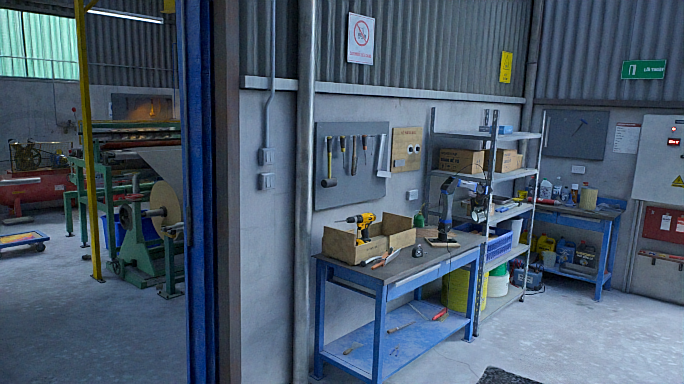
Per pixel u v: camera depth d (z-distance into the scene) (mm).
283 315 2933
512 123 5129
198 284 2657
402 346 3216
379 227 3403
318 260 2994
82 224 5600
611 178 4808
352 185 3181
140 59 8293
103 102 7916
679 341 3822
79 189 5516
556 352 3582
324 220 3084
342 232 2846
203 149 2565
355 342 3244
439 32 3789
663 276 4608
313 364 3224
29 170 6777
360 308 3536
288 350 3016
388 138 3406
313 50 2636
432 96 3743
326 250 2956
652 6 4410
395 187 3638
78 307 4061
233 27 2354
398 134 3536
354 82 3101
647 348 3691
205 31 2427
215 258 2711
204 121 2528
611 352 3610
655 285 4662
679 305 4542
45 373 3091
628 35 4580
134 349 3420
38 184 6885
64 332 3629
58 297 4246
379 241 2959
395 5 3325
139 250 4714
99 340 3528
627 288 4792
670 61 4370
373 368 2790
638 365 3438
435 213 3892
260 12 2487
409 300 4058
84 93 4309
